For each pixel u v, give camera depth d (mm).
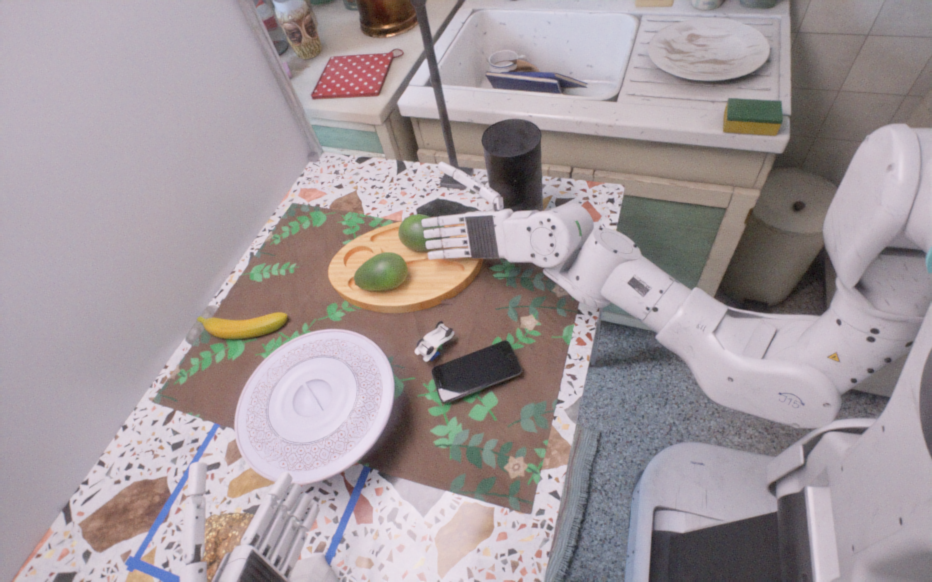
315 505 594
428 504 707
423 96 1129
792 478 655
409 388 815
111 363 810
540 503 687
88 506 773
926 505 346
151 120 803
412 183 1106
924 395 341
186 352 919
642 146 1058
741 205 1071
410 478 730
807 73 1315
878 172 419
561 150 1137
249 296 974
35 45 638
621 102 1030
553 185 1043
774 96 977
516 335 845
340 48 1308
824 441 558
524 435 744
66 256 717
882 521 408
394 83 1176
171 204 864
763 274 1522
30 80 639
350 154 1280
